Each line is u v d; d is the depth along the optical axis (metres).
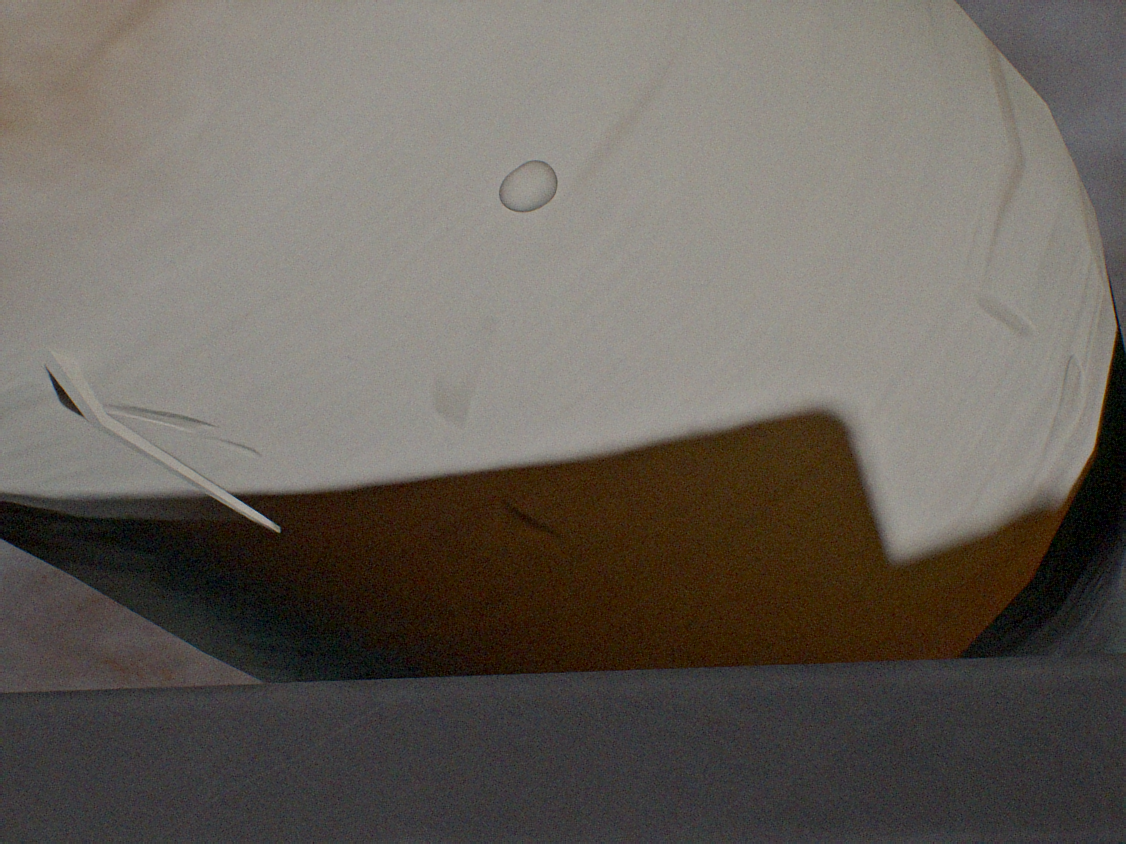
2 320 0.090
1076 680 0.081
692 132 0.097
